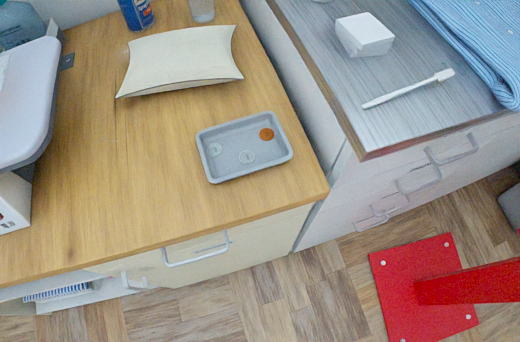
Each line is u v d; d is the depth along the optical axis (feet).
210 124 1.450
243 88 1.551
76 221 1.232
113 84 1.601
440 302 2.751
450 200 3.852
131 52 1.499
